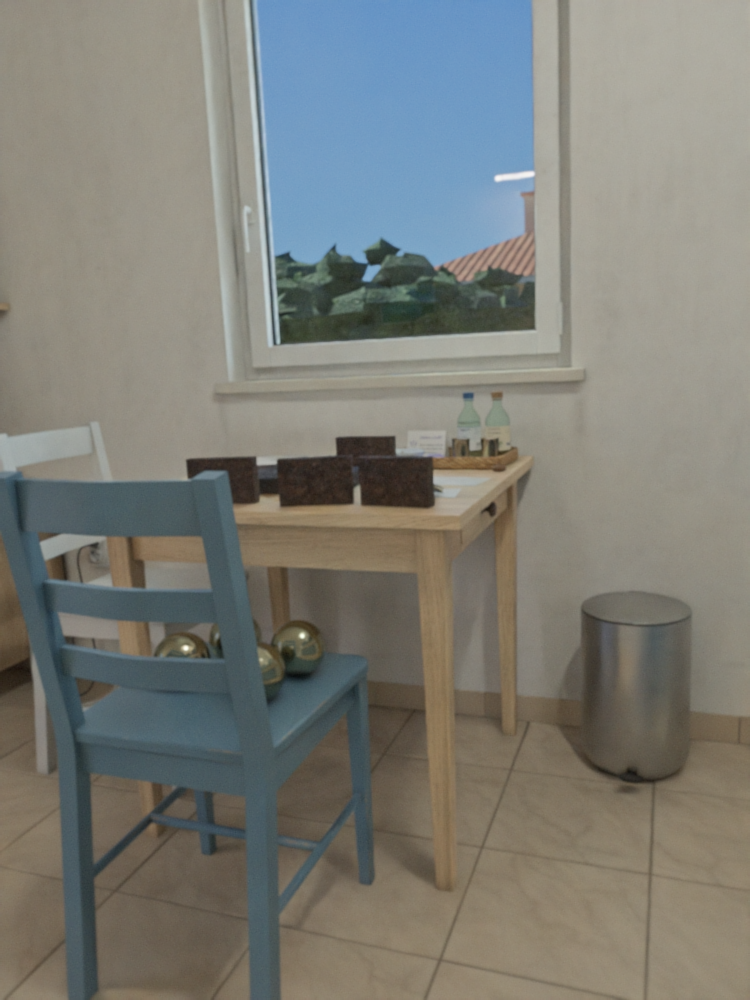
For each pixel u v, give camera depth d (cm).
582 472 208.4
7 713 247.6
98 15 230.9
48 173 246.0
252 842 118.4
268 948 118.8
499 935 142.9
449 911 149.7
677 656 184.6
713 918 144.6
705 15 181.0
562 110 203.6
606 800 184.0
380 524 141.0
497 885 156.4
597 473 207.1
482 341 218.7
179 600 112.3
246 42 225.8
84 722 130.4
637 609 191.8
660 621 182.8
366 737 153.5
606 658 187.3
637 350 198.5
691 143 186.5
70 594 118.8
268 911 118.3
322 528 150.9
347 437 187.6
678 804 180.9
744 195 184.8
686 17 182.3
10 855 174.0
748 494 196.0
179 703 136.3
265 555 156.1
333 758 209.6
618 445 204.1
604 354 201.3
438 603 144.2
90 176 241.3
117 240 242.1
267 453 238.1
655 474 202.4
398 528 140.1
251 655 112.4
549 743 212.0
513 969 134.9
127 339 247.2
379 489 147.0
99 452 226.8
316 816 183.2
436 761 150.6
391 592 232.7
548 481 211.7
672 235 191.3
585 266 199.1
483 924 145.9
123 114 233.9
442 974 134.5
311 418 231.3
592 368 202.9
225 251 235.3
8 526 116.9
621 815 177.8
